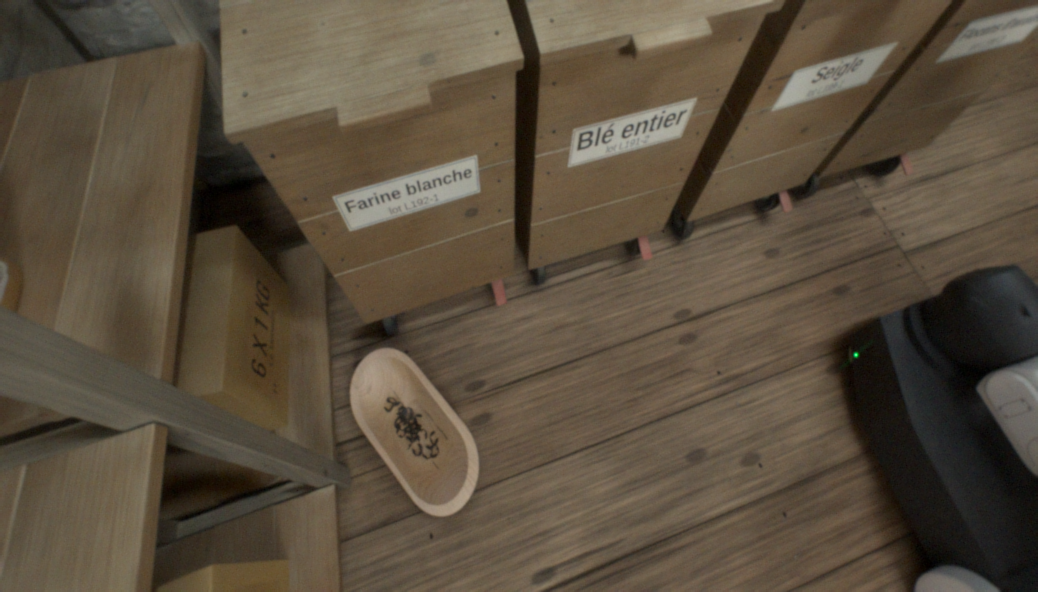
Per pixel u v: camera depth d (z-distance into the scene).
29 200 0.575
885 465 0.993
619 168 0.884
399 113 0.558
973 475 0.875
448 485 0.961
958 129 1.497
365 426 0.980
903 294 1.234
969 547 0.842
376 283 0.921
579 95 0.699
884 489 1.023
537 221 0.943
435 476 0.986
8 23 0.803
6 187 0.583
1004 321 0.841
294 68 0.567
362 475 1.027
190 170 0.613
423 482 0.968
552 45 0.599
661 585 0.940
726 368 1.140
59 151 0.609
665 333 1.180
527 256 1.072
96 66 0.681
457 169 0.738
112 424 0.441
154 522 0.434
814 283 1.246
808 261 1.276
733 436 1.070
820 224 1.330
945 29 0.878
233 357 0.801
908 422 0.925
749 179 1.096
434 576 0.944
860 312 1.210
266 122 0.539
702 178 1.055
